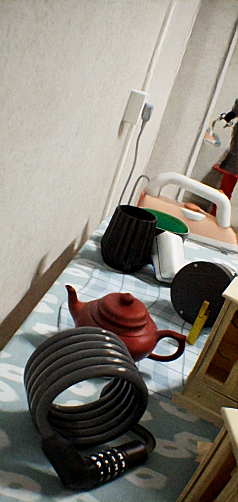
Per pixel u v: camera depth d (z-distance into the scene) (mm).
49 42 450
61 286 685
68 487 355
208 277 677
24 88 438
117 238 770
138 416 403
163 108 2210
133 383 378
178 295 701
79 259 791
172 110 2343
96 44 627
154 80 2165
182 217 1090
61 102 577
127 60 896
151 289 766
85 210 1073
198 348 637
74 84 602
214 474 285
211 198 1087
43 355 389
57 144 636
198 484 292
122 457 381
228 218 1098
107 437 409
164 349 609
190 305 694
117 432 409
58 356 380
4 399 437
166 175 1091
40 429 355
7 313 695
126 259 775
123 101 1035
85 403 469
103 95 805
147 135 2268
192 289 690
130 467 387
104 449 416
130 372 373
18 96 431
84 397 477
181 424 480
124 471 383
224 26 2138
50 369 372
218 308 674
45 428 354
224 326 462
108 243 782
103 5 579
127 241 765
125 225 760
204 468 294
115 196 2408
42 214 698
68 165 747
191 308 693
